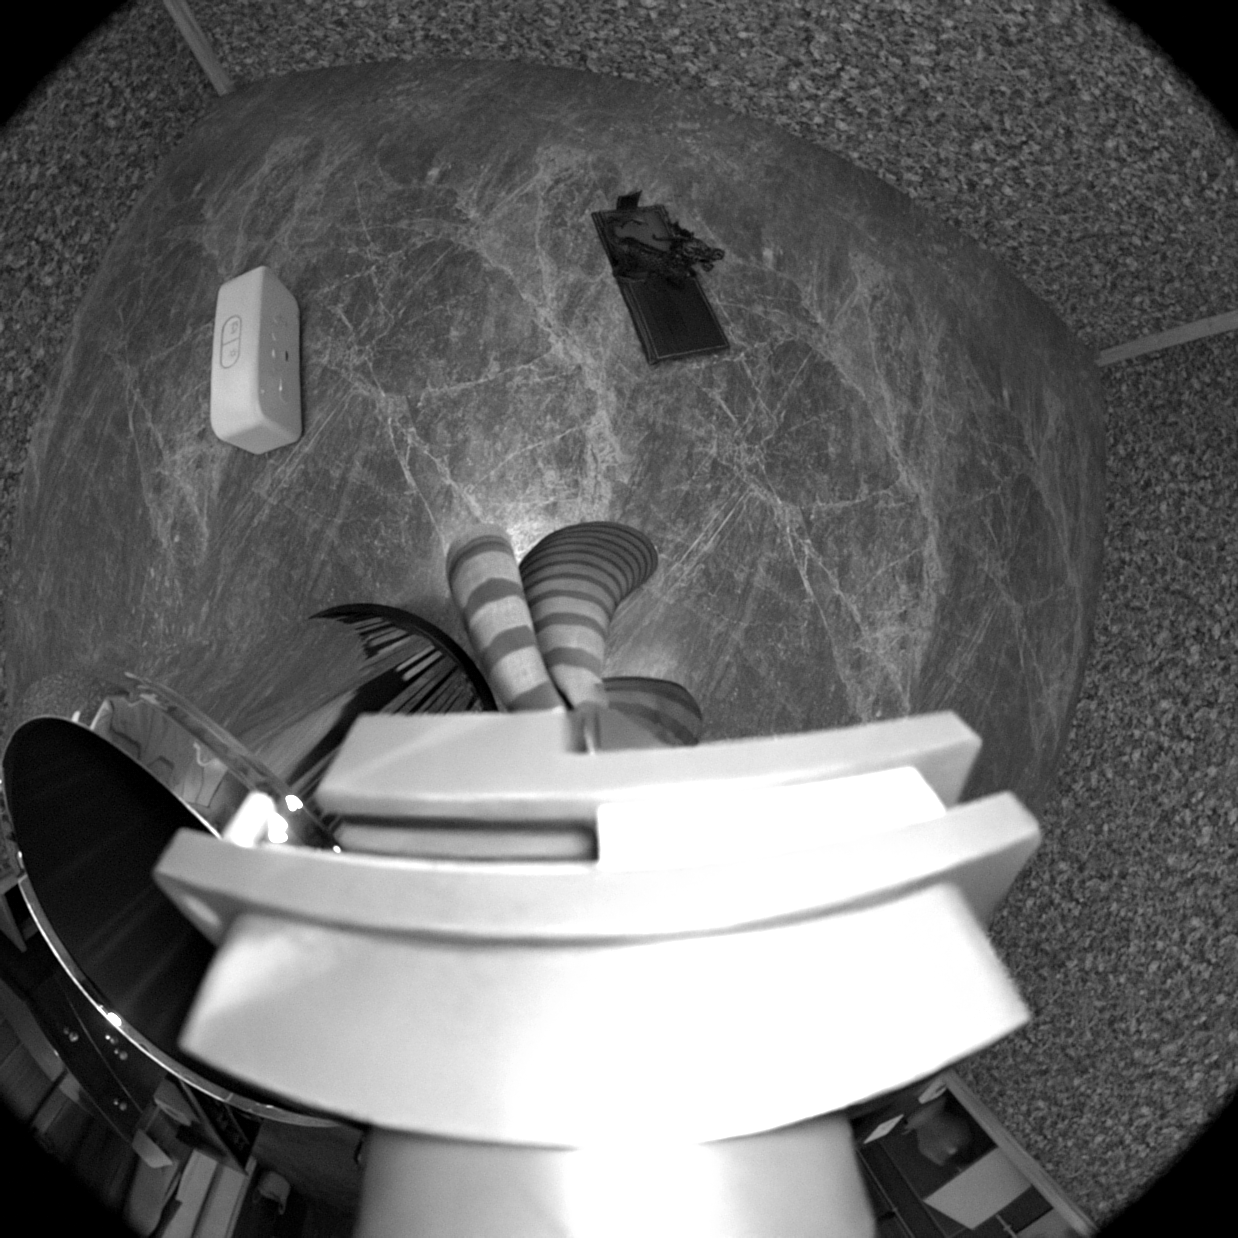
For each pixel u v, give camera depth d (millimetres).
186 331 322
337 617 312
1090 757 472
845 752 54
